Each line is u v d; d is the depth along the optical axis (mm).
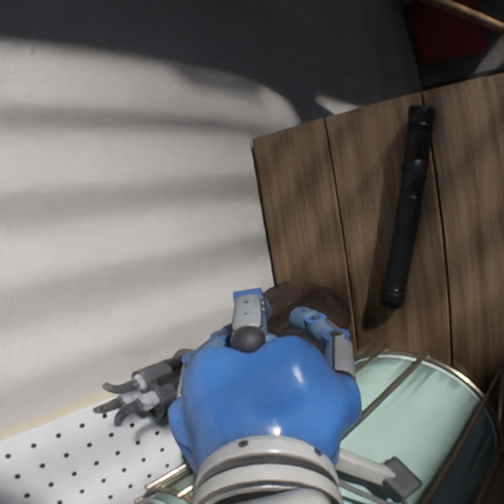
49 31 348
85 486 342
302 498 107
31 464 307
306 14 691
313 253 524
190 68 486
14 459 297
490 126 346
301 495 108
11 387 322
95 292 391
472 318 398
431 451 264
